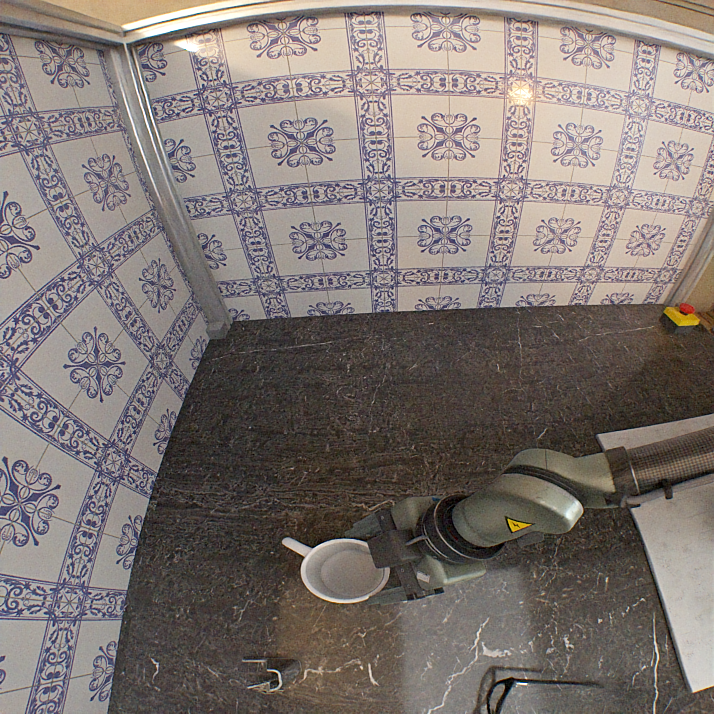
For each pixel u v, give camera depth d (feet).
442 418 1.894
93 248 1.355
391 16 1.070
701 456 0.445
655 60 1.050
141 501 1.496
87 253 1.318
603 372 2.042
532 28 1.048
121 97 1.274
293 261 2.368
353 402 2.041
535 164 1.750
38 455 0.968
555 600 1.009
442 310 2.721
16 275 0.944
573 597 1.002
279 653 0.931
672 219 1.939
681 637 0.691
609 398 1.865
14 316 0.944
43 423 1.027
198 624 1.030
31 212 0.971
